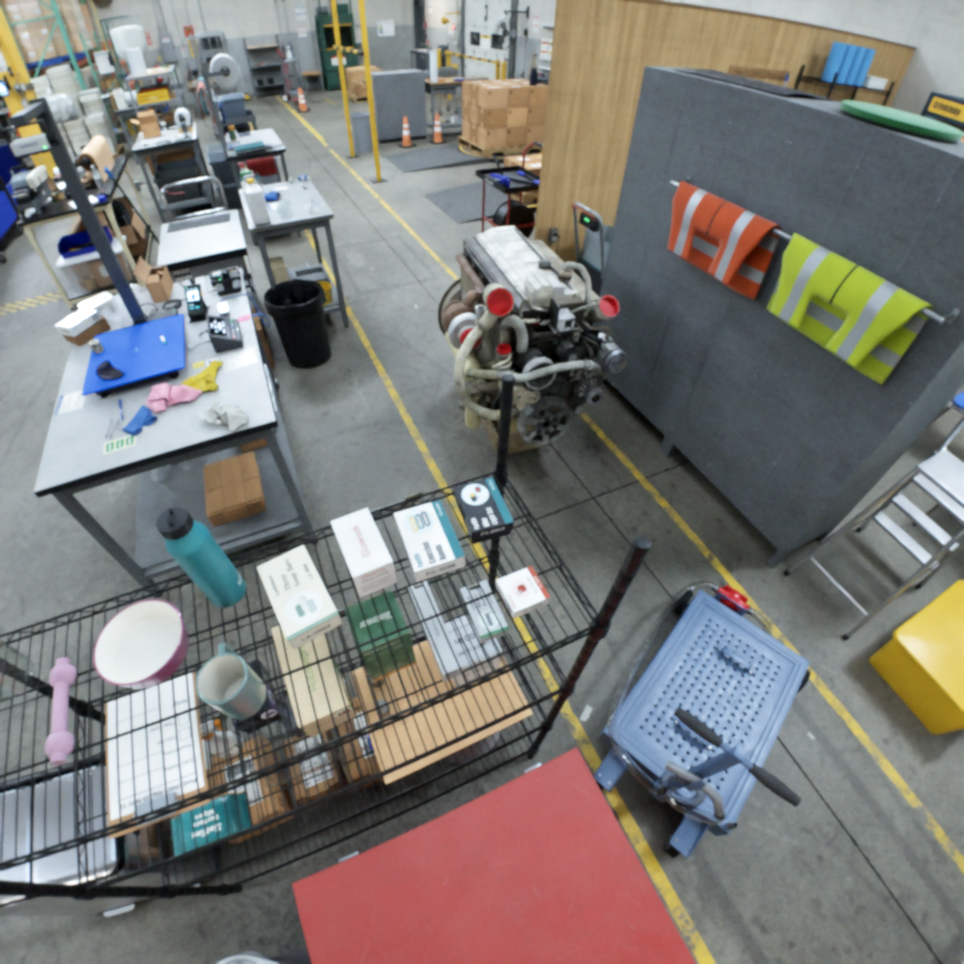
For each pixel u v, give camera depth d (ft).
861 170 4.688
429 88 25.875
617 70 9.571
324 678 3.393
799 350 6.165
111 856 3.401
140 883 3.867
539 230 11.723
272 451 6.270
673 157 6.943
